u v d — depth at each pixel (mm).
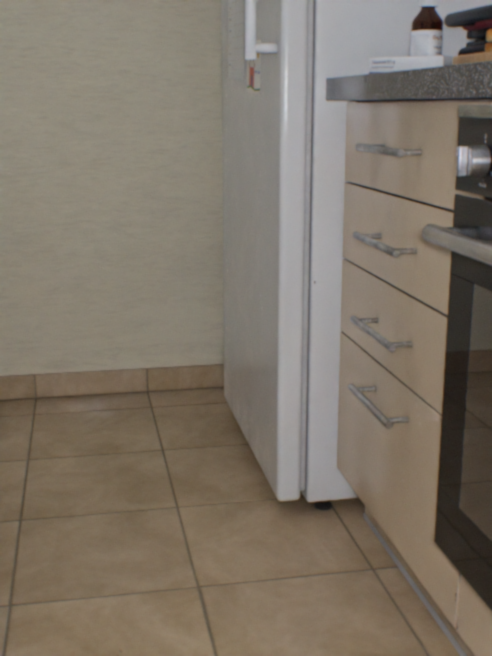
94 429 2384
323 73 1645
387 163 1443
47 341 2601
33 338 2591
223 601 1557
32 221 2508
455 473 1130
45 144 2463
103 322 2618
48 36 2395
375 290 1533
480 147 995
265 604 1547
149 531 1813
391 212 1436
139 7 2420
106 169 2511
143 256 2592
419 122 1302
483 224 1019
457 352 1107
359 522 1851
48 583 1616
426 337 1314
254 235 1956
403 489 1442
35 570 1661
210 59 2489
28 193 2487
